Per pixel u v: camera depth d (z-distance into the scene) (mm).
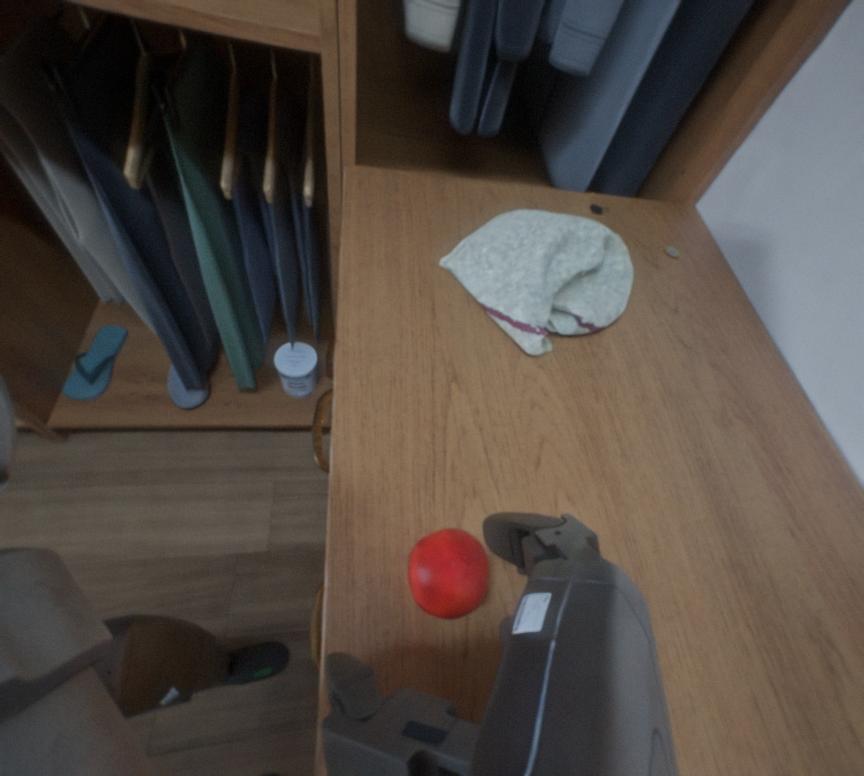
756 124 643
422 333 495
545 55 898
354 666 169
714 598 400
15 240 1035
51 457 1190
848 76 531
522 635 125
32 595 73
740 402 531
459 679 331
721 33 593
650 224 692
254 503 1223
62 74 630
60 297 1181
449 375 472
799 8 570
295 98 924
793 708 366
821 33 554
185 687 545
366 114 942
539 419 465
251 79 860
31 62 744
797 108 586
